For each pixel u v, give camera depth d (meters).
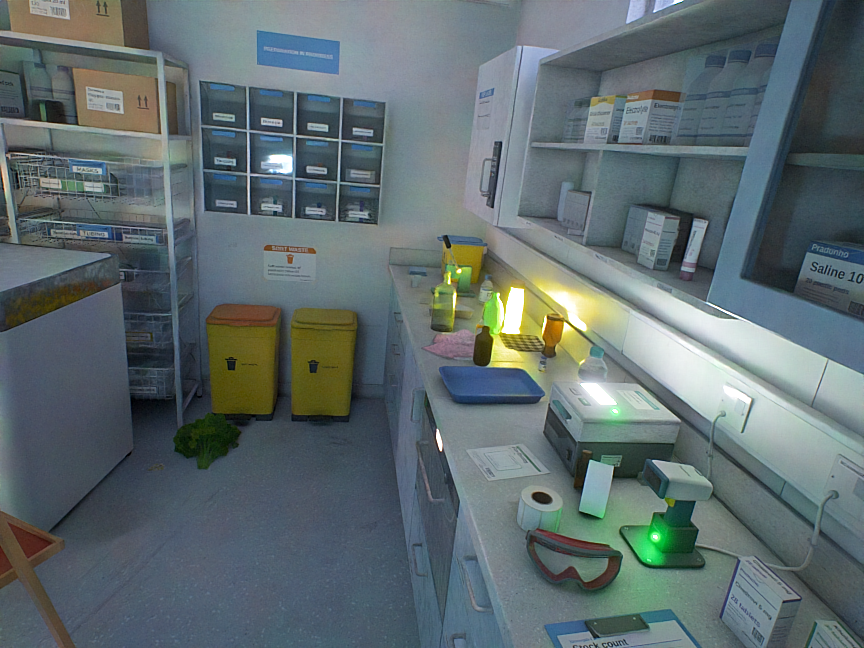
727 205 1.259
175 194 2.993
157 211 3.009
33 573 1.386
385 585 2.070
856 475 0.887
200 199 3.017
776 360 1.107
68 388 2.167
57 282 2.042
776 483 1.094
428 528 1.671
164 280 3.133
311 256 3.197
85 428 2.305
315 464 2.777
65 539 2.149
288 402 3.382
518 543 1.030
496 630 0.970
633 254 1.411
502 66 2.120
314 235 3.161
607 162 1.421
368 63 2.908
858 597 0.912
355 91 2.943
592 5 2.048
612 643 0.835
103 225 2.583
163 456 2.724
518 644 0.821
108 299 2.374
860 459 0.889
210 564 2.090
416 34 2.894
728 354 1.240
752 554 1.070
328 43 2.850
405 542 2.299
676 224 1.193
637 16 1.789
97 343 2.326
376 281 3.299
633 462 1.260
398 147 3.065
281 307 3.274
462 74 2.986
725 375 1.195
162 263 3.102
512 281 2.248
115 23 2.374
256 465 2.722
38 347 1.977
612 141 1.513
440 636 1.429
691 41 1.347
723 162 1.280
